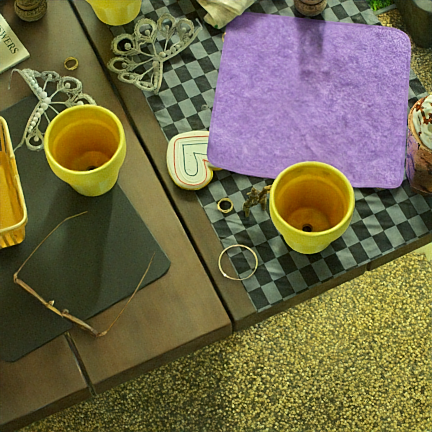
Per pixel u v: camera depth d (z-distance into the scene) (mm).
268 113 1461
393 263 2189
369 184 1406
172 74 1495
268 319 2141
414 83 1482
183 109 1469
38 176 1427
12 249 1381
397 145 1436
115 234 1387
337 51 1503
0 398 1294
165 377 2092
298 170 1326
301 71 1490
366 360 2099
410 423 2040
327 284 1372
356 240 1378
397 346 2110
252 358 2106
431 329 2124
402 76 1484
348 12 1537
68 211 1403
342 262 1365
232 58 1501
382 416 2048
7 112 1473
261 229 1387
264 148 1437
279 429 2041
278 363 2100
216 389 2079
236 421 2050
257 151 1435
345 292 2163
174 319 1336
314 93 1474
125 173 1429
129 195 1414
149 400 2072
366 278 2176
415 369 2088
